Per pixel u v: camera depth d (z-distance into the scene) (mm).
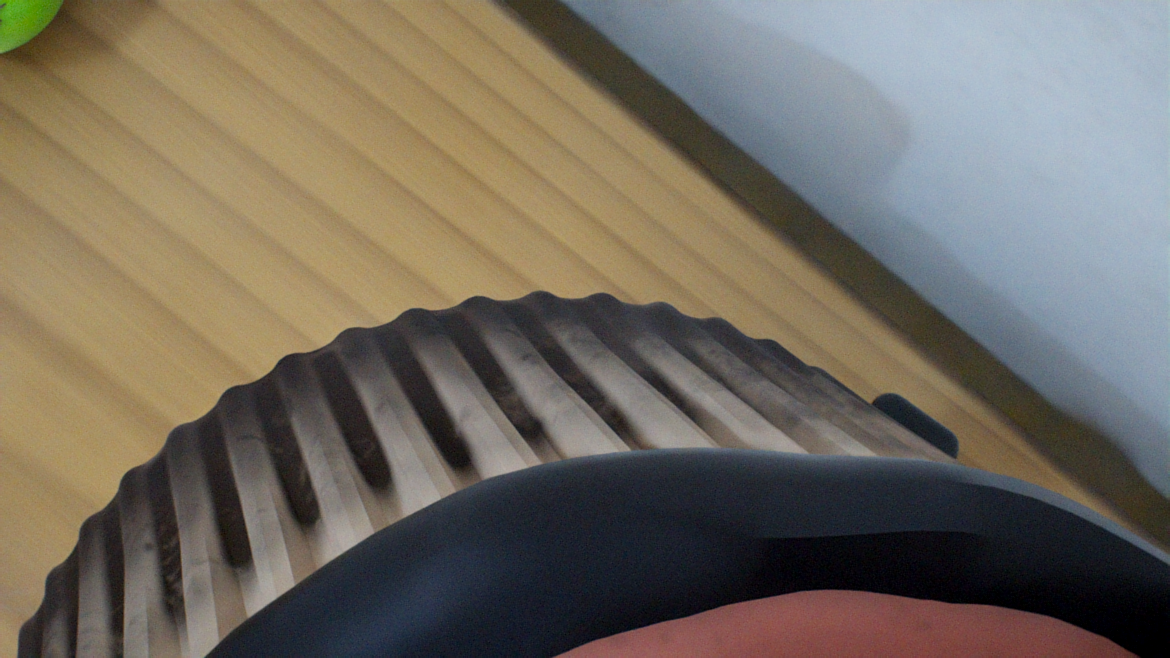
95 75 413
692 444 121
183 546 130
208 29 417
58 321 402
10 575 392
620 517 111
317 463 129
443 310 145
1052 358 438
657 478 113
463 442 128
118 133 411
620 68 462
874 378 417
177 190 410
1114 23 353
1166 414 427
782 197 459
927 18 383
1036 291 424
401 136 417
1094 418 444
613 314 144
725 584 112
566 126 421
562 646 111
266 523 125
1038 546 116
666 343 139
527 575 110
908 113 408
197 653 117
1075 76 369
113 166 410
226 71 416
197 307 406
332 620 110
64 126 410
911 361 418
